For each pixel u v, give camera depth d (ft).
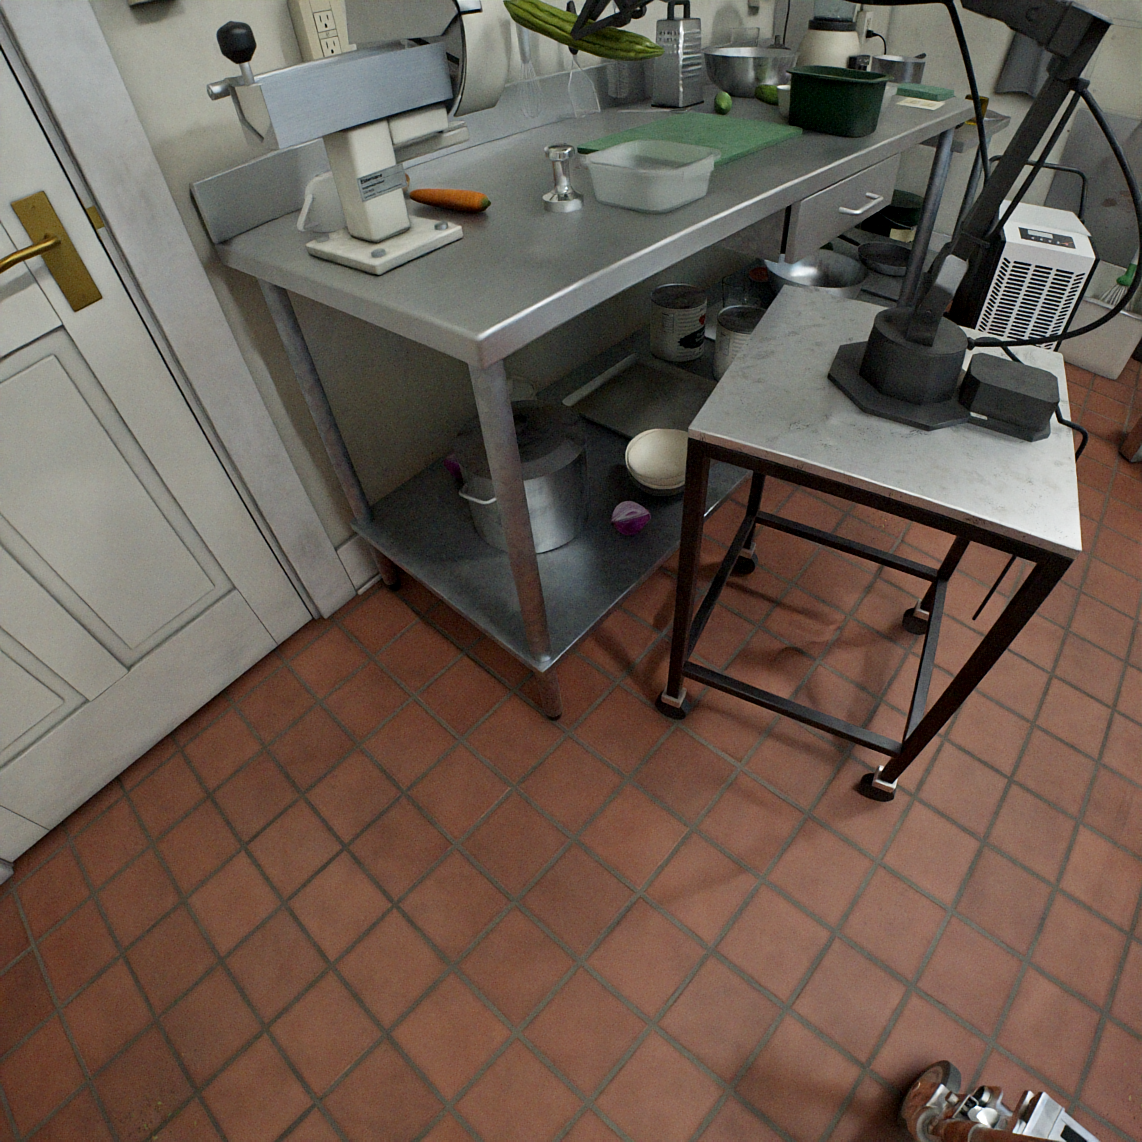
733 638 4.599
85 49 2.085
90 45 2.090
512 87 3.669
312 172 3.066
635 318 6.266
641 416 5.114
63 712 3.583
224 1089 2.822
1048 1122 1.868
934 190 5.197
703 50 4.451
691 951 3.230
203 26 2.396
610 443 4.910
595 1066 2.875
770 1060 2.817
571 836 3.733
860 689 4.225
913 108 4.249
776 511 5.425
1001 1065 2.638
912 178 8.259
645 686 4.395
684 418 5.061
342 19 2.723
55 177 2.295
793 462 2.277
